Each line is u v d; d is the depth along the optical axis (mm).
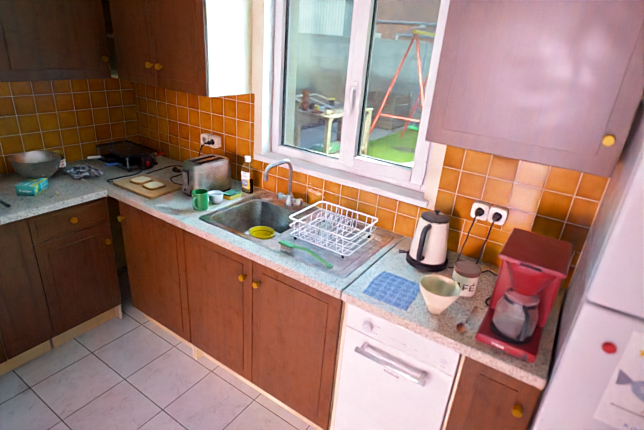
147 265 2288
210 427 1951
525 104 1248
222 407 2059
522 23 1191
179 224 1973
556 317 1466
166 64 2105
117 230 3046
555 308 1518
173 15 1972
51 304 2185
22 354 2195
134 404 2036
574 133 1199
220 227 1919
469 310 1465
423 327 1359
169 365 2287
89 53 2240
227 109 2409
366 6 1836
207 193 2068
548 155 1258
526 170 1602
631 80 1095
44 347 2287
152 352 2368
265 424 1989
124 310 2693
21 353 2124
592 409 1097
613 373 1040
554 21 1147
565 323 1292
